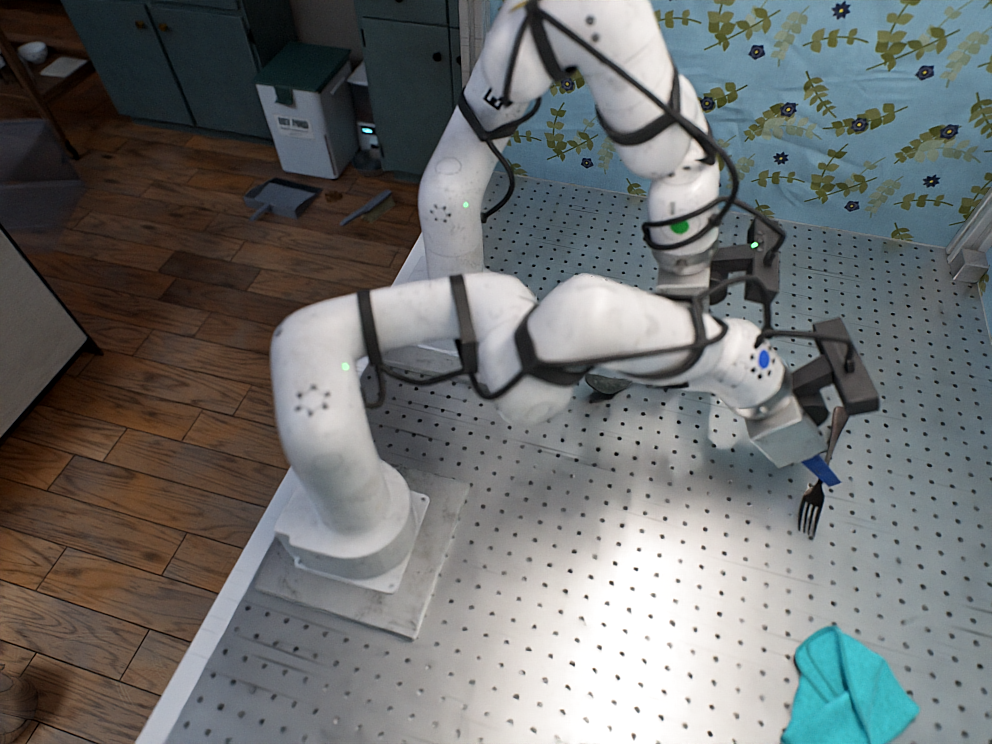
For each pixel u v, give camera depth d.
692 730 0.650
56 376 2.057
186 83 2.661
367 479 0.616
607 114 0.623
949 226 1.053
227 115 2.732
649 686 0.676
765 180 1.086
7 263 1.713
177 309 2.259
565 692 0.673
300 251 2.438
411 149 2.470
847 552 0.762
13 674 1.463
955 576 0.742
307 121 2.493
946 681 0.674
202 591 1.641
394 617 0.710
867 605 0.724
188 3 2.369
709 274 0.760
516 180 1.222
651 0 0.924
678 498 0.809
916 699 0.664
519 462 0.848
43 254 2.450
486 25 1.008
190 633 1.578
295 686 0.681
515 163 1.210
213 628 0.722
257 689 0.680
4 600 1.635
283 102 2.420
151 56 2.604
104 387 2.051
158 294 2.307
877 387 0.910
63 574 1.675
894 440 0.856
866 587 0.736
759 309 1.007
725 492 0.813
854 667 0.663
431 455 0.853
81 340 2.007
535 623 0.717
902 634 0.704
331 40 2.700
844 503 0.801
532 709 0.664
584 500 0.809
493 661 0.693
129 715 1.468
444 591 0.741
